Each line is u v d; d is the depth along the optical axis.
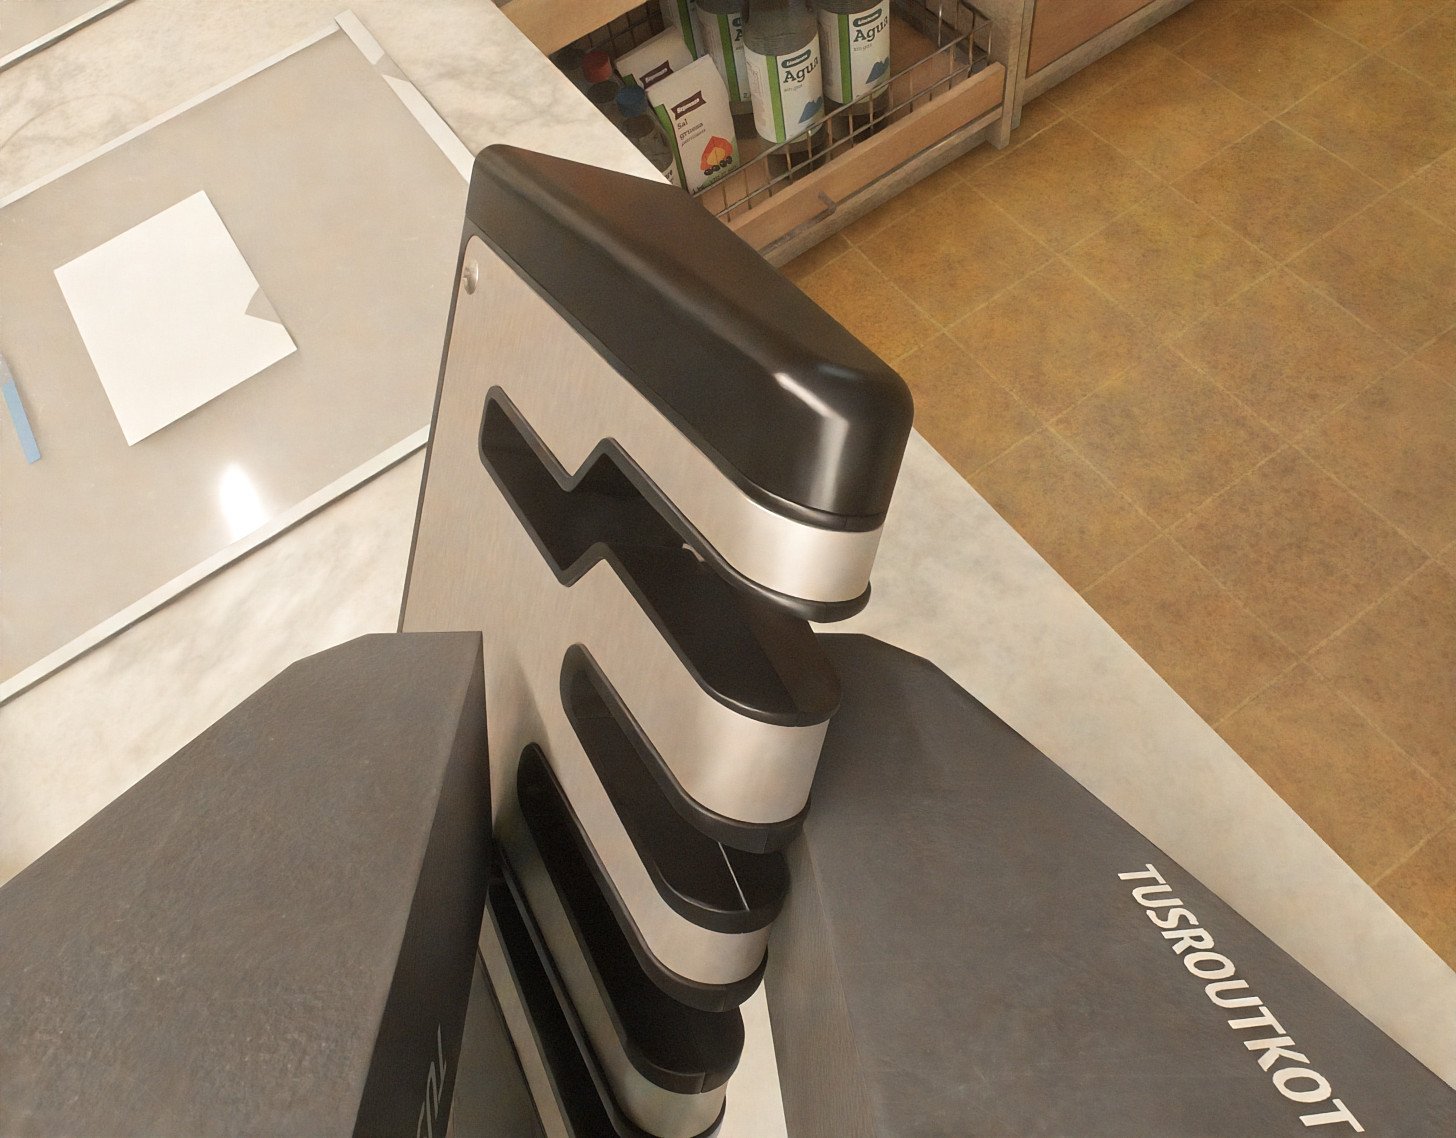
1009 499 1.281
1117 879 0.069
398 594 0.273
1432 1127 0.053
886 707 0.087
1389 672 1.119
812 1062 0.068
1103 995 0.060
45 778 0.262
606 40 1.557
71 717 0.269
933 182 1.549
